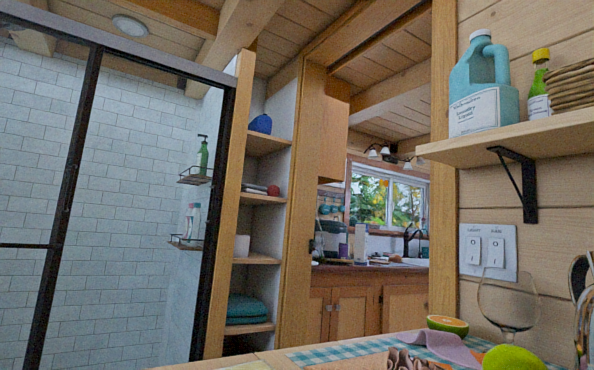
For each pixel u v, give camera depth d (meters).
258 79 1.886
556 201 0.557
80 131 1.022
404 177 3.101
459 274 0.689
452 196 0.718
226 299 1.192
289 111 1.568
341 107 1.783
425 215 3.241
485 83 0.620
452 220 0.708
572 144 0.493
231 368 0.377
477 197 0.681
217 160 1.291
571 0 0.585
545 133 0.457
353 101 1.995
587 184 0.524
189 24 1.238
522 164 0.609
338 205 2.506
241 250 1.334
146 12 1.180
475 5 0.758
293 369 0.414
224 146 1.283
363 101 1.907
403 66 1.623
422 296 2.054
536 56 0.575
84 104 1.036
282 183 1.511
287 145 1.491
